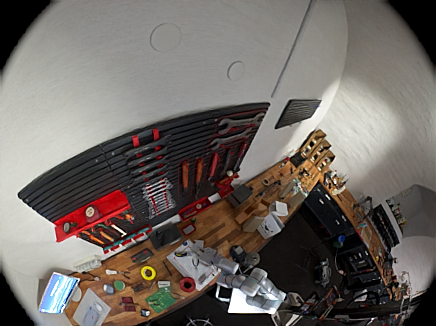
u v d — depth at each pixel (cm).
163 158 55.7
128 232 87.3
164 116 47.8
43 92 13.2
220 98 57.3
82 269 68.8
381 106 95.3
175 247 126.7
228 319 142.0
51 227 35.9
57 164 27.9
